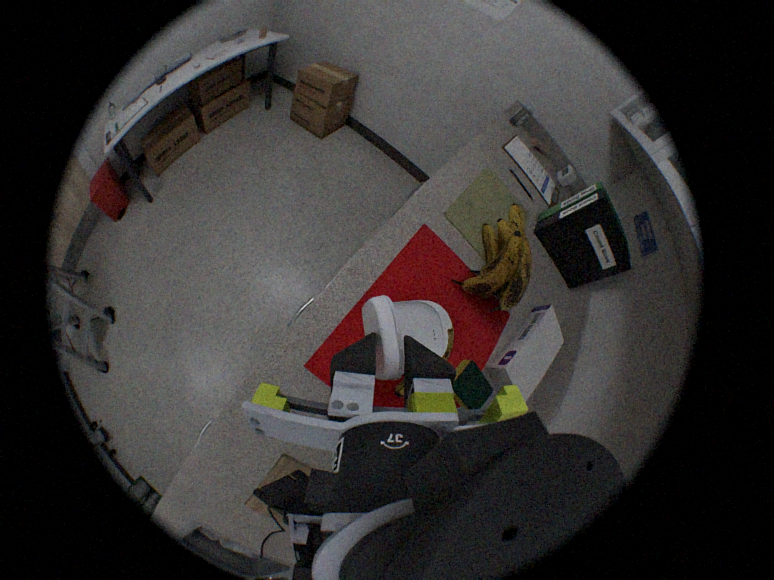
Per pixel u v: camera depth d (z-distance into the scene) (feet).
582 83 1.265
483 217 1.845
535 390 1.693
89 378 1.591
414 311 0.862
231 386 3.437
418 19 2.002
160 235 3.455
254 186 4.318
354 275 1.423
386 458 0.261
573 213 1.560
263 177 4.413
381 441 0.289
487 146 2.183
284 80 4.860
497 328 1.653
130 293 2.960
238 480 0.892
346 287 1.394
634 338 0.985
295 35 3.185
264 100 4.826
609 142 1.672
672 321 0.499
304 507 0.802
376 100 4.257
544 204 2.317
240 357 3.621
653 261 0.990
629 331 1.091
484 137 2.220
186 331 3.360
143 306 3.065
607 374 1.117
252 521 0.773
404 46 2.734
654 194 1.005
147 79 1.264
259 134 4.580
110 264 2.760
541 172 2.495
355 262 1.442
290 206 4.468
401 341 0.545
